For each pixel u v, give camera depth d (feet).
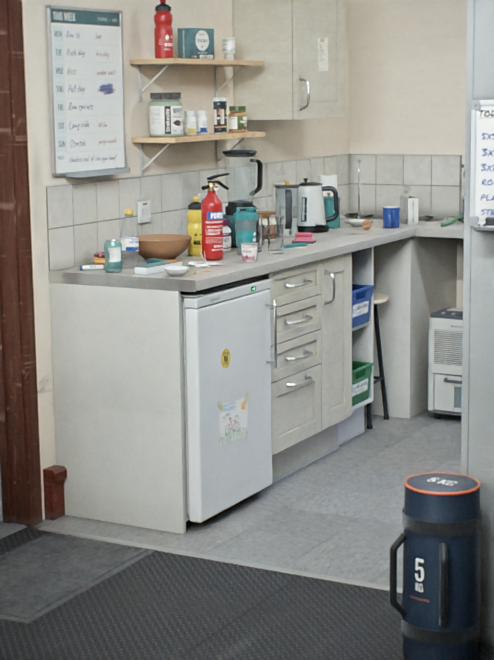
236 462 16.727
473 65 11.994
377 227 21.212
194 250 17.758
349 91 23.484
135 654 12.680
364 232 20.490
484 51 11.924
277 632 13.152
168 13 17.524
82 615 13.646
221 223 17.265
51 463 16.800
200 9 19.085
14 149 15.739
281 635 13.078
